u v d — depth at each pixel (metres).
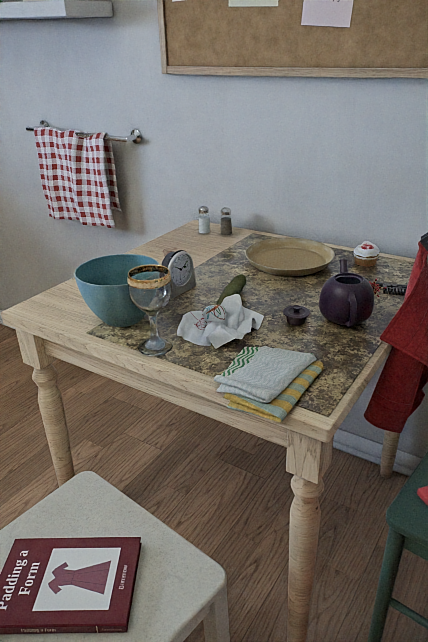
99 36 1.768
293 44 1.430
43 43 1.907
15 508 1.715
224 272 1.433
